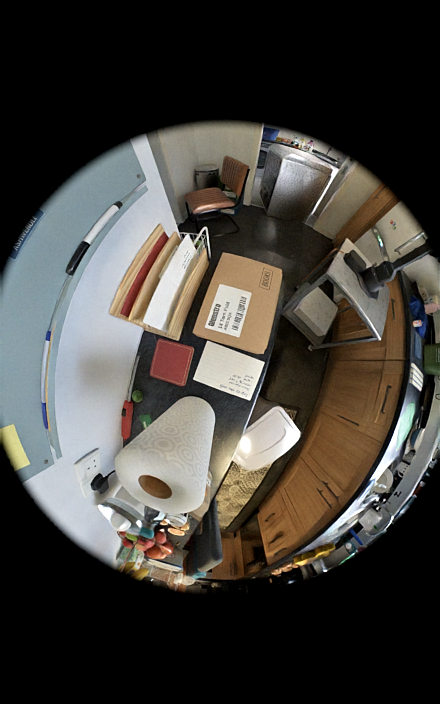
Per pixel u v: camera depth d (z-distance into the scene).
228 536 1.095
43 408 0.081
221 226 1.276
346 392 0.832
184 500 0.105
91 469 0.177
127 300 0.226
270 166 0.650
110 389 0.264
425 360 0.316
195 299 0.344
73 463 0.134
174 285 0.267
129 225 0.147
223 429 0.337
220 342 0.329
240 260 0.301
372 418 0.517
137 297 0.223
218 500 1.200
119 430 0.319
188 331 0.342
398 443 0.319
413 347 0.334
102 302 0.180
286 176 0.609
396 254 0.331
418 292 0.297
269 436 0.630
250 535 0.849
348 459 0.555
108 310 0.202
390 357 0.490
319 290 0.934
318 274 1.265
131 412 0.326
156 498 0.104
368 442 0.472
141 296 0.225
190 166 0.638
